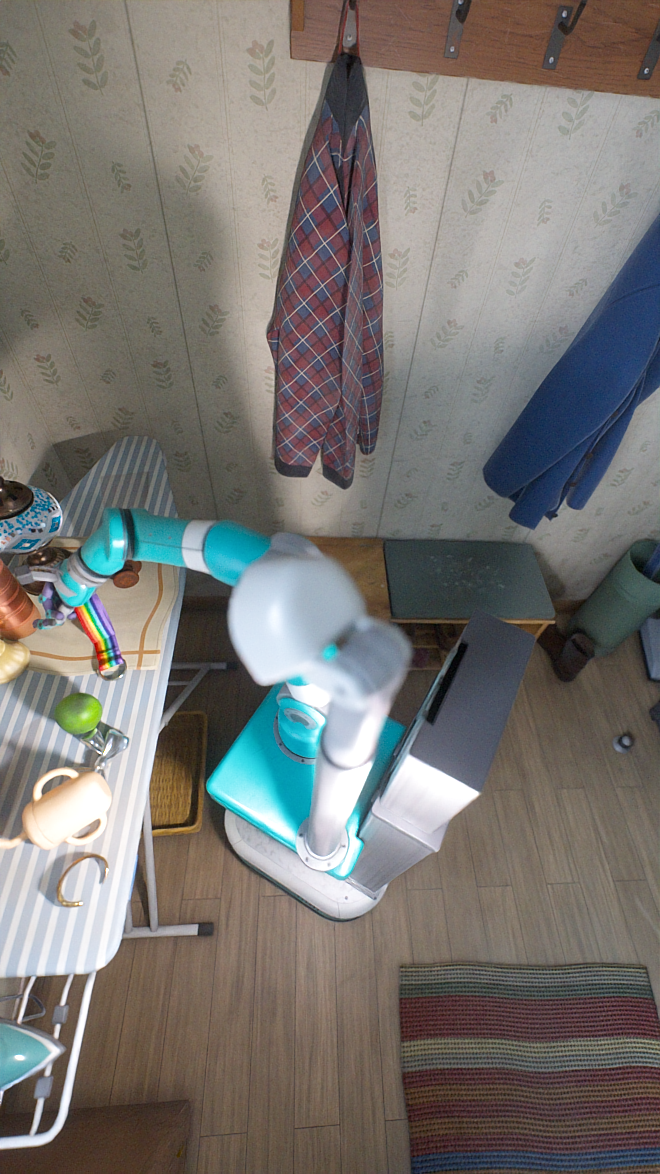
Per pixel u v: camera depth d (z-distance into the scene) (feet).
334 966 4.394
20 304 3.448
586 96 2.715
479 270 3.399
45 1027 4.012
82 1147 2.972
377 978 4.368
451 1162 3.730
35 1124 1.850
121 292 3.414
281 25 2.459
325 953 4.444
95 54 2.511
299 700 2.511
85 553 2.291
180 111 2.694
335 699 1.058
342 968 4.390
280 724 2.874
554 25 2.454
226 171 2.909
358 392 3.655
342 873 2.704
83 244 3.175
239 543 1.925
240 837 4.224
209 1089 3.877
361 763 1.396
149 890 4.257
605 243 3.299
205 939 4.435
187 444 4.454
